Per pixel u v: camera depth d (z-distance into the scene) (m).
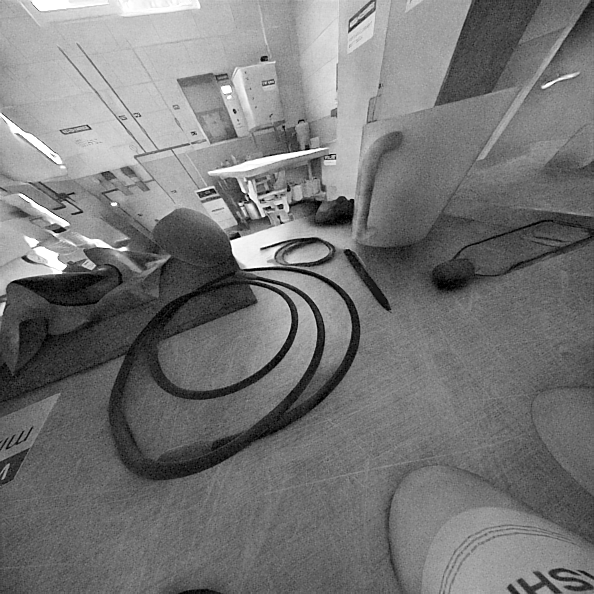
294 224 0.332
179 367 0.140
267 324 0.157
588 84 0.736
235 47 1.633
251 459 0.090
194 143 1.992
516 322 0.117
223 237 0.223
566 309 0.117
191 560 0.070
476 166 0.337
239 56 1.681
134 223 2.444
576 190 0.225
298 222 0.336
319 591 0.061
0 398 0.147
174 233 0.184
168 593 0.066
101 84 1.520
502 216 0.193
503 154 0.341
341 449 0.087
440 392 0.096
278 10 1.567
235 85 1.763
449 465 0.076
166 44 1.490
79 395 0.138
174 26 1.442
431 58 0.808
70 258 1.042
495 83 0.922
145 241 2.512
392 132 0.118
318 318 0.143
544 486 0.068
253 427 0.090
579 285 0.128
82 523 0.084
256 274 0.224
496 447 0.078
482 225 0.210
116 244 1.893
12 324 0.149
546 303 0.123
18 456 0.112
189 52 1.562
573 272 0.137
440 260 0.177
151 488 0.089
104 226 1.895
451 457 0.078
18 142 1.111
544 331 0.109
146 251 2.369
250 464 0.089
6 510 0.093
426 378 0.102
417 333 0.124
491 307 0.128
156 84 1.627
